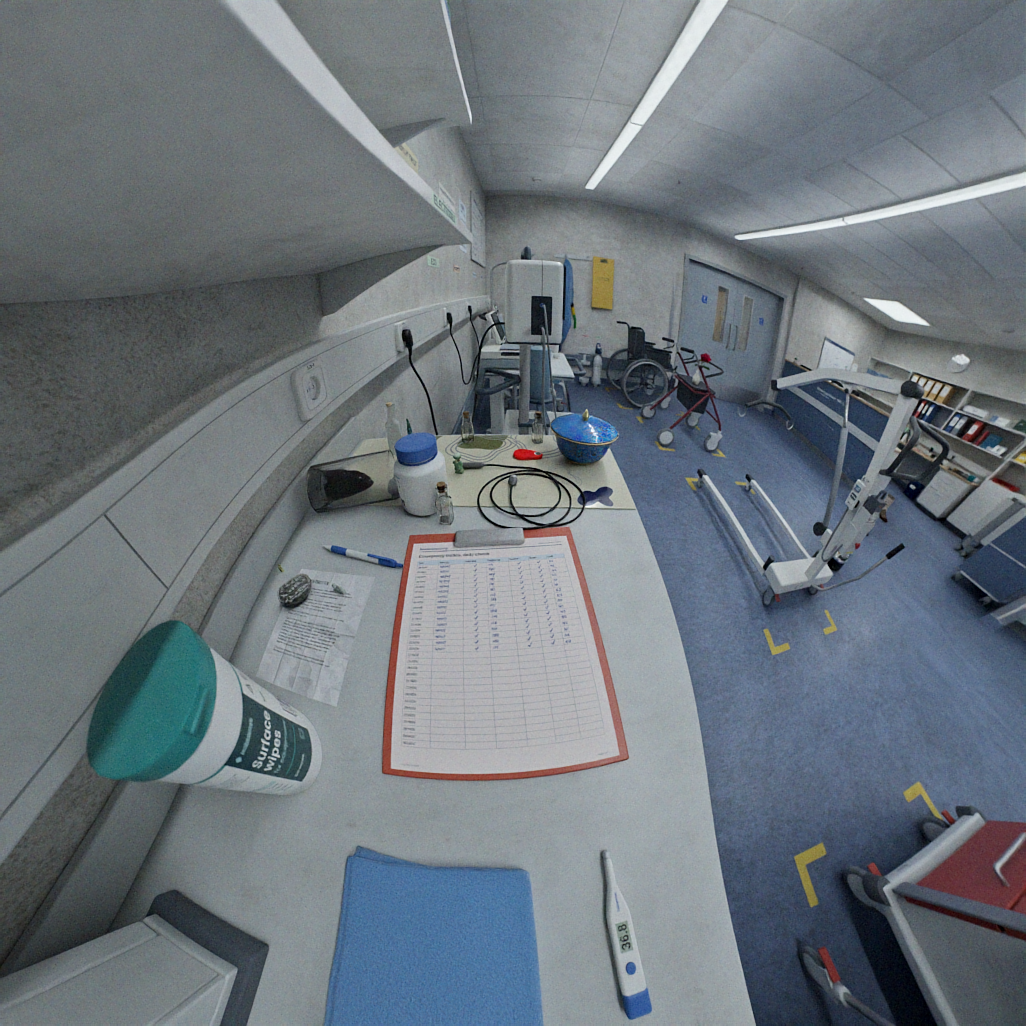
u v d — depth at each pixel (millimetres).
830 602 1155
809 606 1176
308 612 326
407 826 155
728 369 3623
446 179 922
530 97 628
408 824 157
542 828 160
